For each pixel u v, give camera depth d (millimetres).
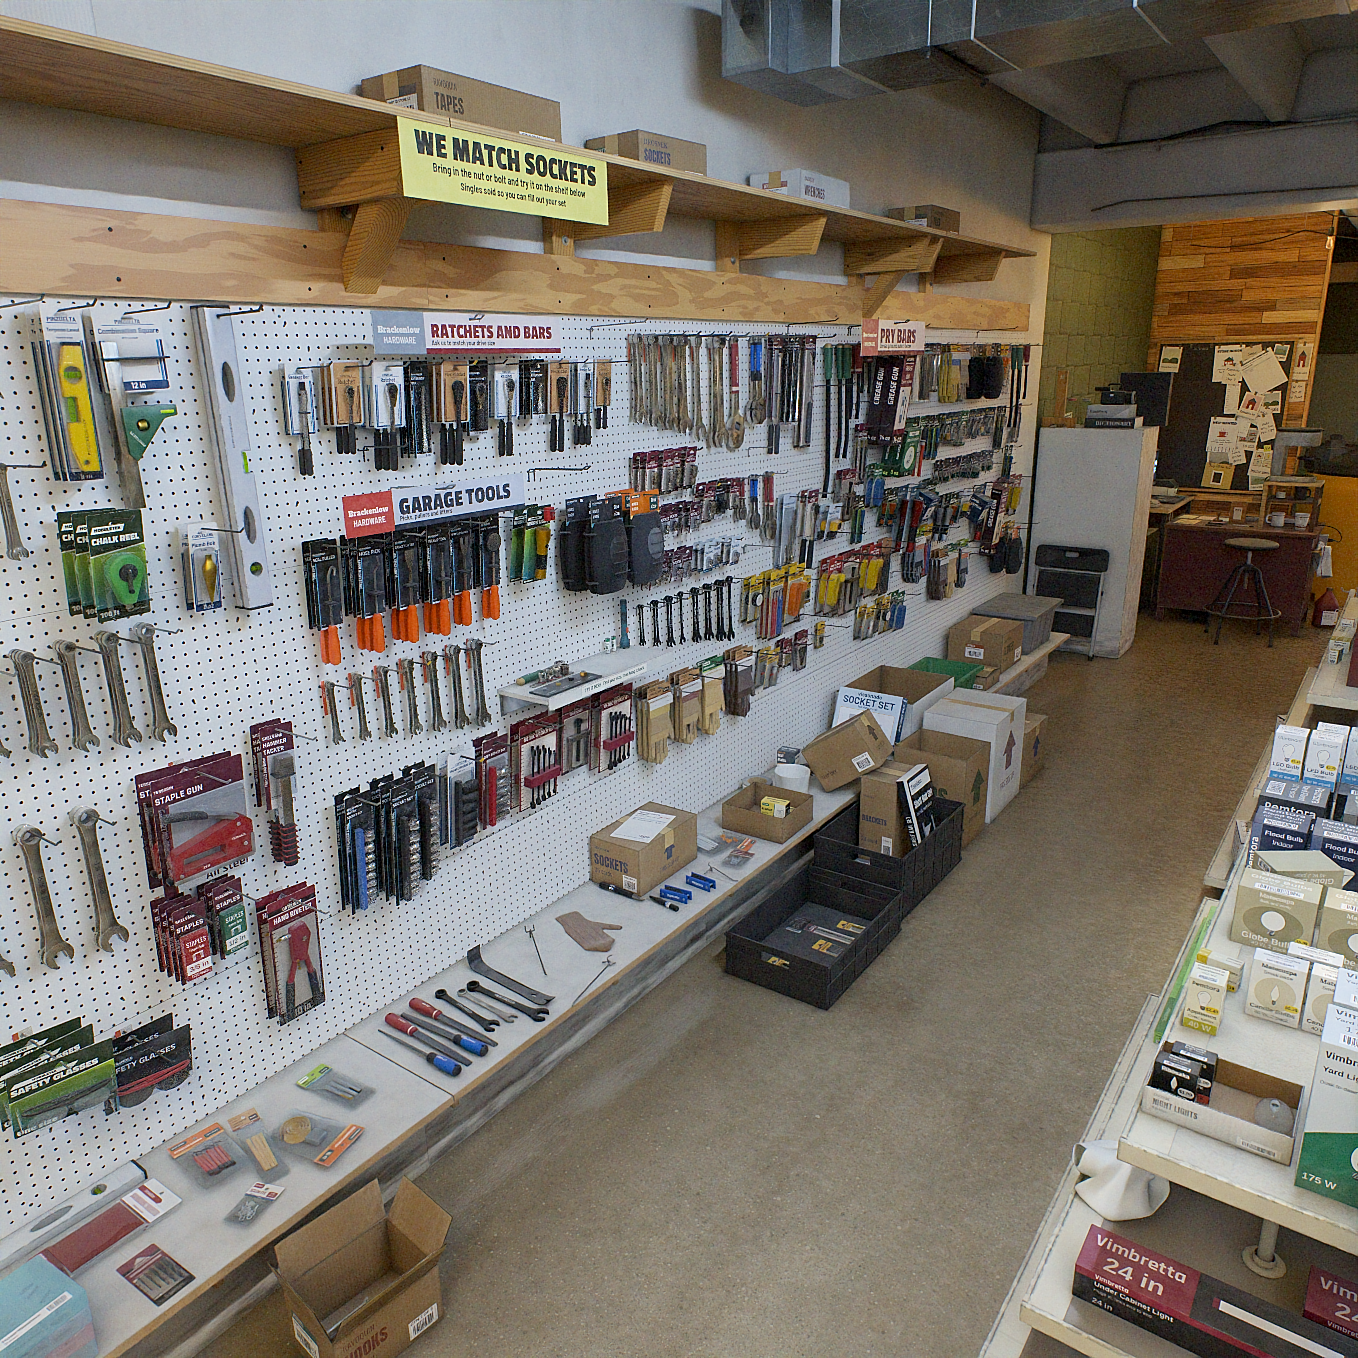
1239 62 4057
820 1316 2132
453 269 2517
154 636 2076
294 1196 2117
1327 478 7882
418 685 2662
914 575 5020
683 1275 2233
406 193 1984
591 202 2401
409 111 1957
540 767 3009
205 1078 2333
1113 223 5788
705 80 3305
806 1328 2106
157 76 1650
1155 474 8600
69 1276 1927
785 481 4020
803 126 3815
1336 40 4831
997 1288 2188
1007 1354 1881
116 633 2018
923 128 4617
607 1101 2764
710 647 3769
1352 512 7753
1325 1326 1488
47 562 1891
